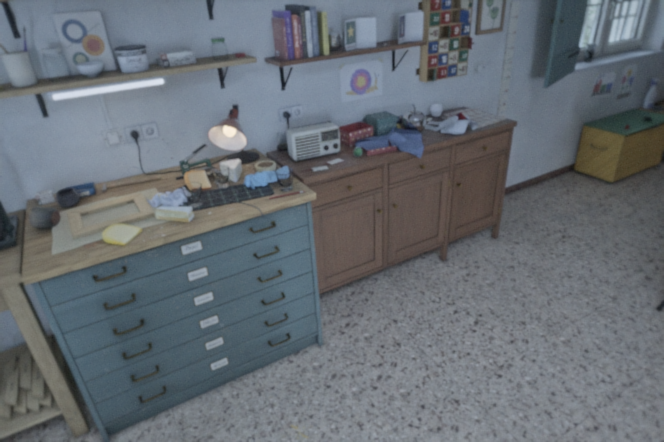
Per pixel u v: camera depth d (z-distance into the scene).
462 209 2.917
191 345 1.966
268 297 2.077
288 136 2.361
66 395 1.870
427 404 2.033
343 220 2.446
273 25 2.216
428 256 3.074
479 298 2.660
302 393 2.122
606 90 3.978
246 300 2.020
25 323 1.672
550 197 3.748
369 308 2.632
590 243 3.113
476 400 2.038
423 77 2.846
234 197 1.935
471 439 1.872
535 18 3.198
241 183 2.072
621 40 4.114
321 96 2.590
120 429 1.989
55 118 1.977
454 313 2.556
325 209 2.346
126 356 1.826
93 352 1.747
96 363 1.771
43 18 1.820
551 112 3.711
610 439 1.841
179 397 2.084
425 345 2.351
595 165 3.976
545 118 3.703
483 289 2.732
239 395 2.130
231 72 2.280
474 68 3.090
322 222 2.378
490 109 3.334
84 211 1.851
